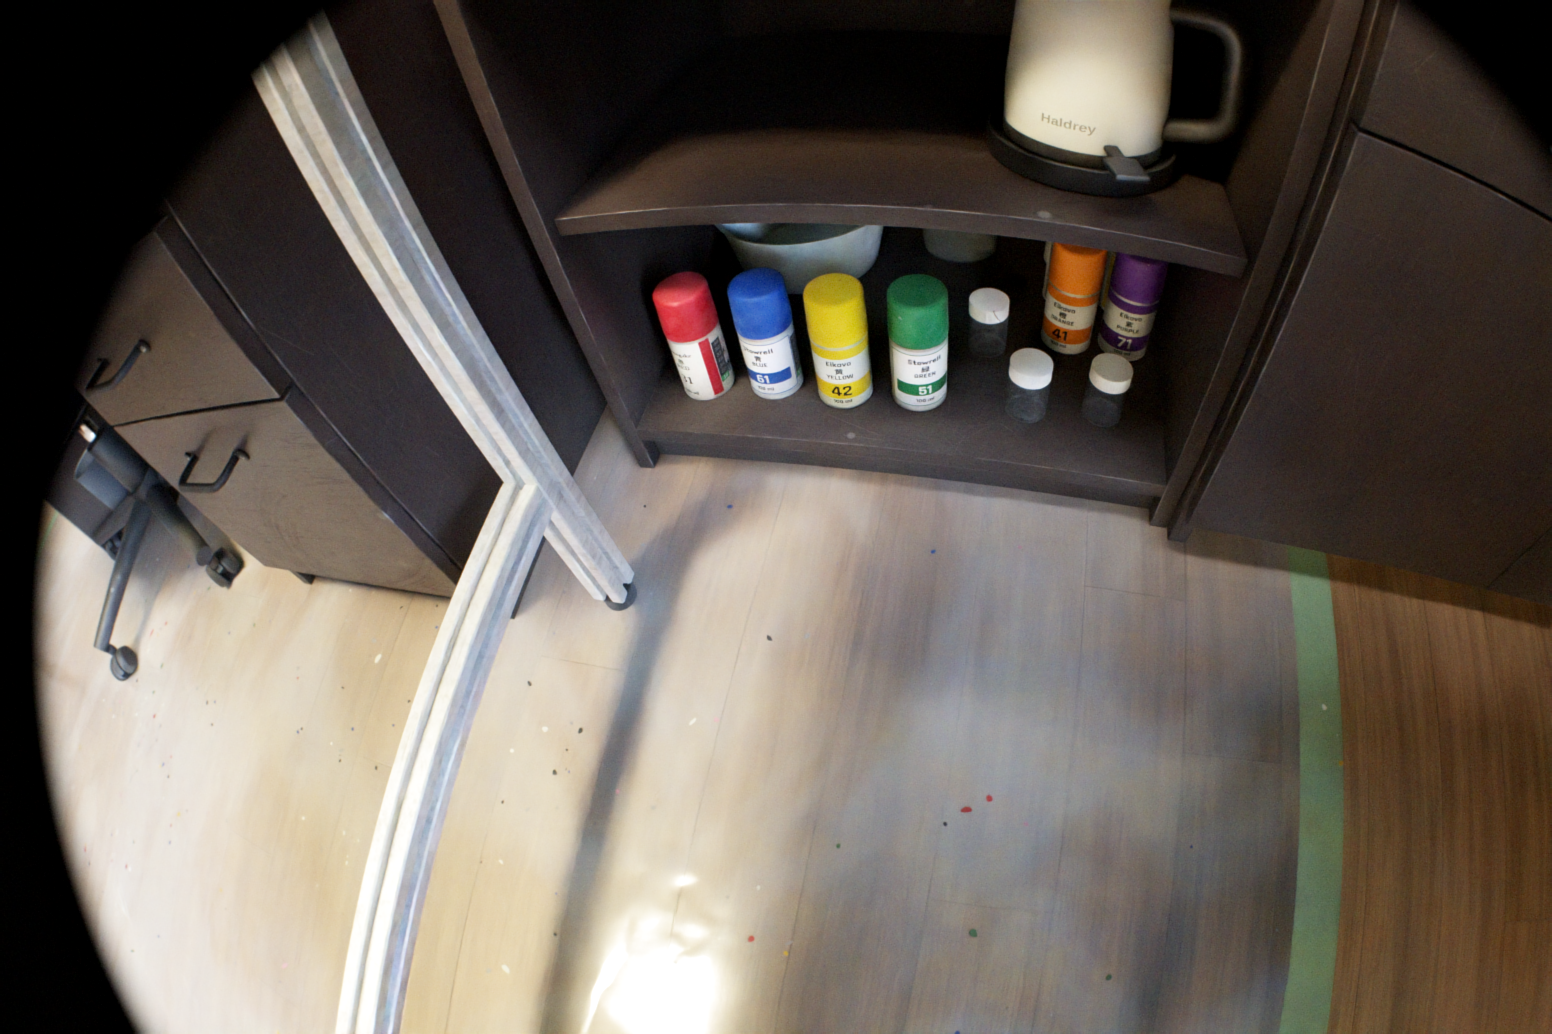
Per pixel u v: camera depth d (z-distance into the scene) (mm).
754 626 687
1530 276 287
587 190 496
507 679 679
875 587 697
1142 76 364
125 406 371
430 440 529
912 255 808
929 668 660
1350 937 523
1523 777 558
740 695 659
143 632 755
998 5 576
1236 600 669
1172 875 567
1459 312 341
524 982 554
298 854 605
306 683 693
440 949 566
